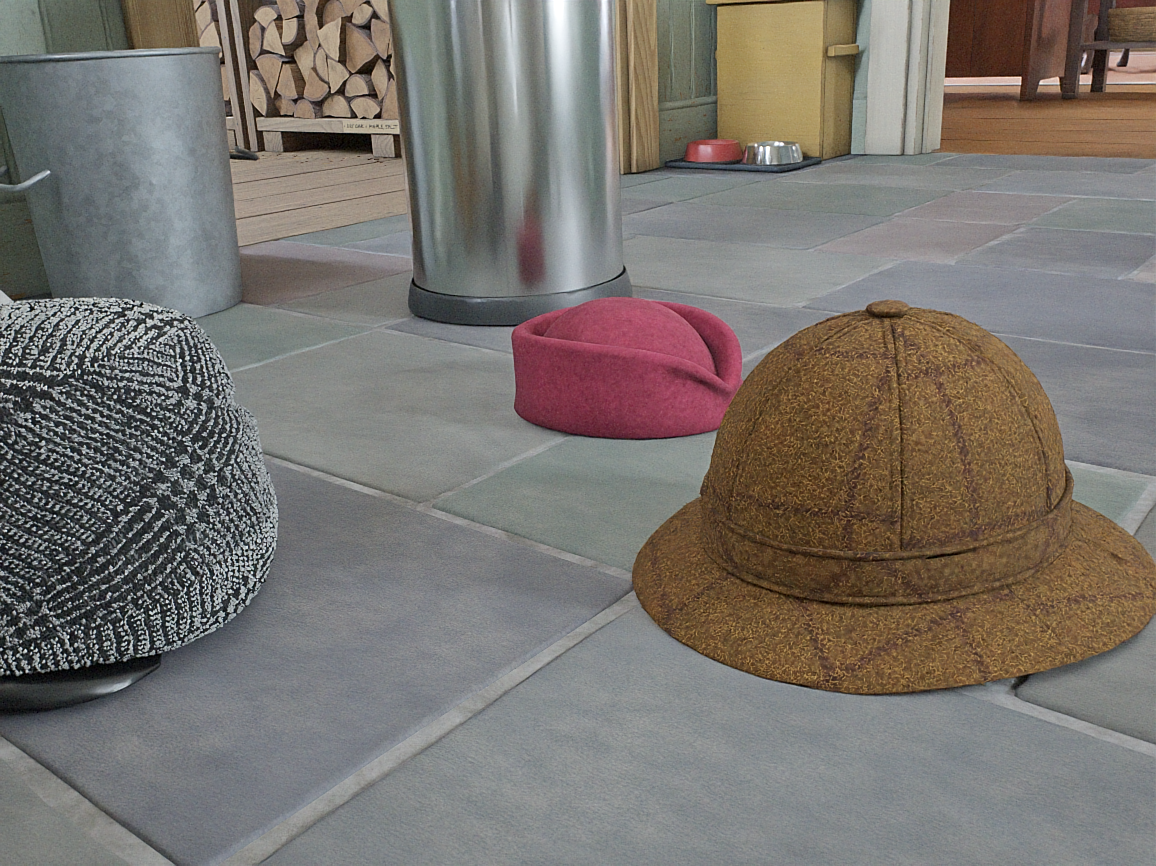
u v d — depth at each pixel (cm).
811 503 54.1
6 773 48.9
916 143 249.4
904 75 243.9
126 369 54.4
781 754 47.6
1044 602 54.7
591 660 55.3
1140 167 214.8
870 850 41.8
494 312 119.3
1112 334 106.0
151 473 54.6
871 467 53.1
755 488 56.0
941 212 176.5
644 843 42.7
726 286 133.3
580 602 60.9
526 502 74.2
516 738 49.4
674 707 51.2
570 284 120.6
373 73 295.1
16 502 51.3
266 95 323.1
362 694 53.3
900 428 53.2
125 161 120.1
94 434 52.8
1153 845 41.4
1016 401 55.3
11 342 54.0
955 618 53.5
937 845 41.9
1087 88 431.4
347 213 204.7
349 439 87.7
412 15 112.9
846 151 255.9
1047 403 58.0
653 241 163.3
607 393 83.9
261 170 282.4
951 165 230.9
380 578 64.8
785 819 43.7
